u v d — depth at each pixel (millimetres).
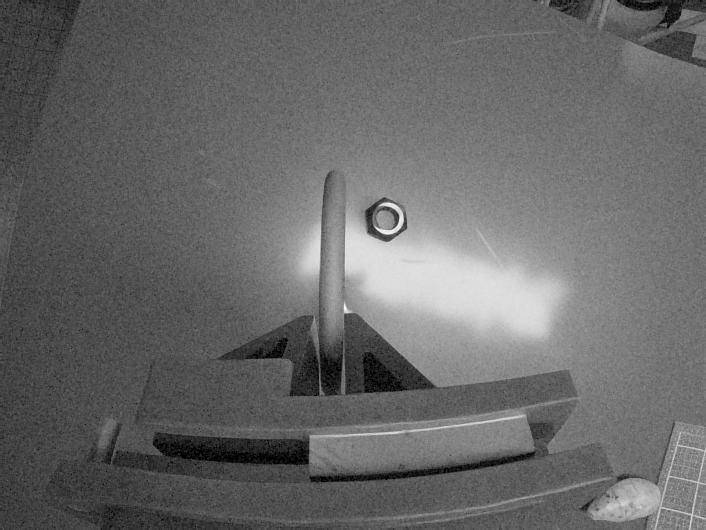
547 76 436
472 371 435
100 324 420
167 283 423
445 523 53
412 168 431
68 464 56
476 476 55
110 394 421
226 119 424
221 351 426
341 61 428
